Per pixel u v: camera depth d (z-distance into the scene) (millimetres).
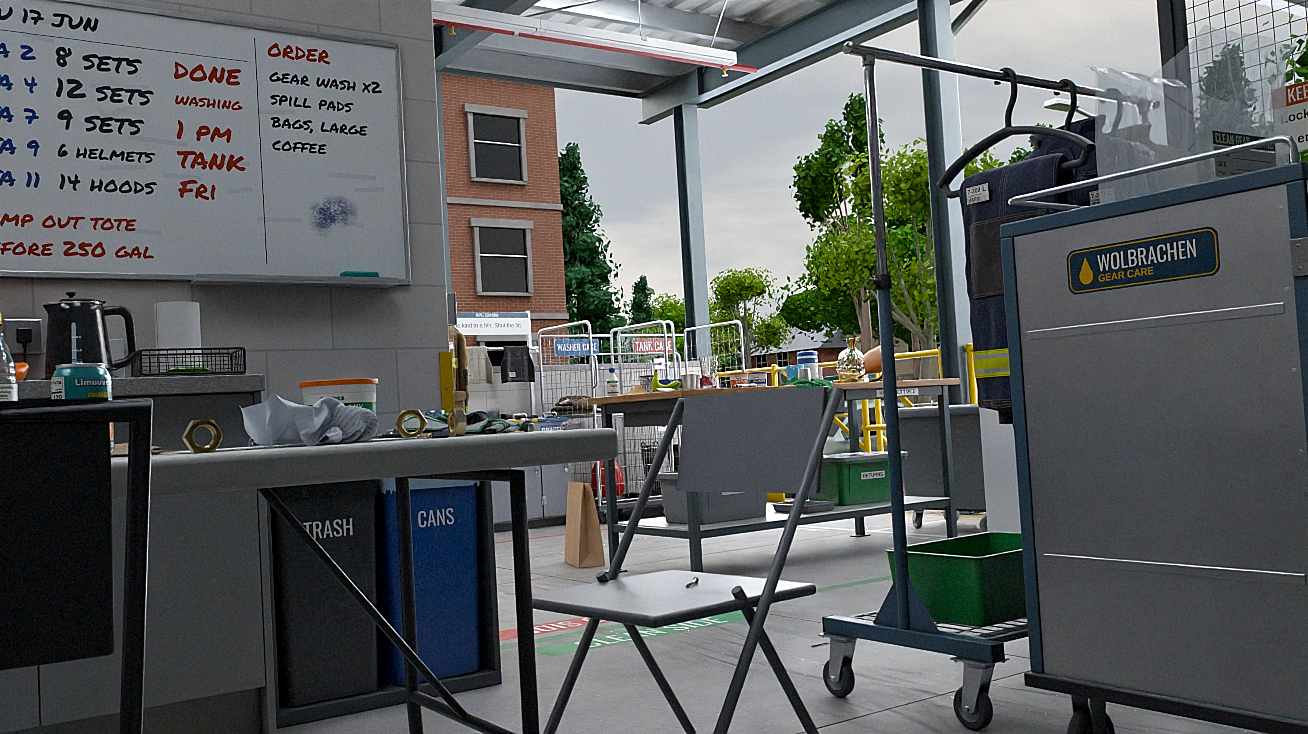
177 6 3322
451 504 3286
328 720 3019
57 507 815
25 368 2549
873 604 4288
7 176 3038
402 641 1722
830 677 2952
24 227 3053
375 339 3594
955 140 7553
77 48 3154
